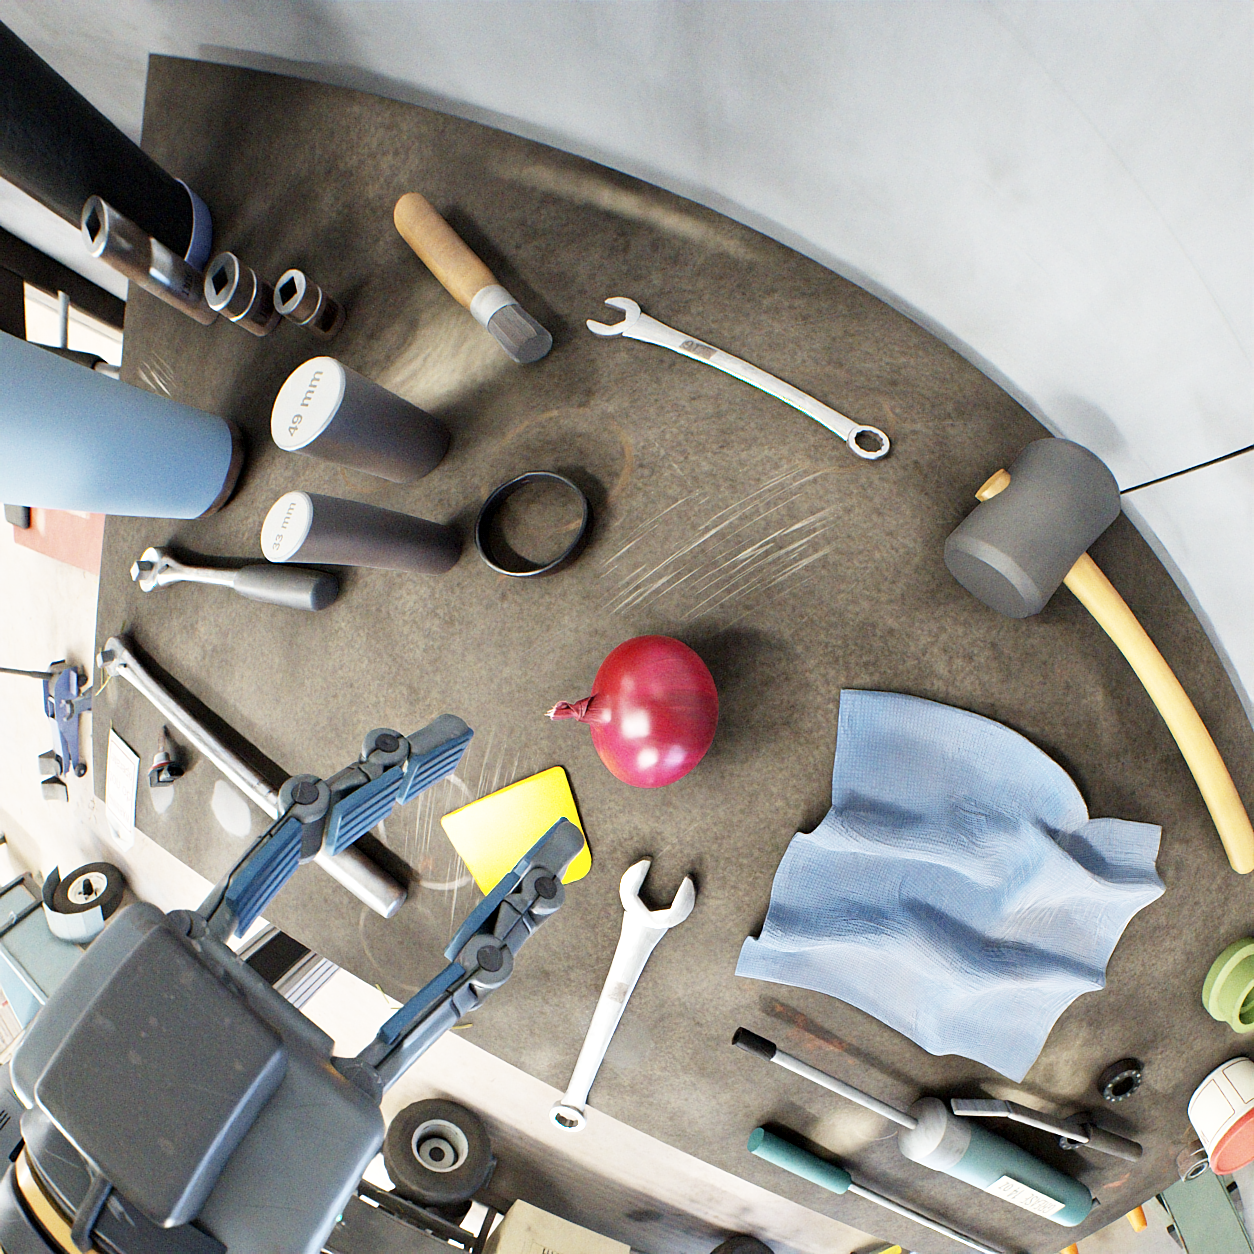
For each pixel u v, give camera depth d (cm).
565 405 12.1
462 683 23.9
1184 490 7.1
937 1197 53.1
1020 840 25.7
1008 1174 41.0
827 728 24.7
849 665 22.2
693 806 28.6
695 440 14.1
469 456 13.9
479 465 14.5
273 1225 6.4
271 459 10.0
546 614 21.3
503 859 31.4
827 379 10.4
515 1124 200.2
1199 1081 37.8
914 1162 48.9
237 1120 5.3
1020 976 30.1
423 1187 163.4
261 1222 6.2
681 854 30.7
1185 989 31.5
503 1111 195.4
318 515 8.6
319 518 8.7
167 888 133.2
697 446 14.3
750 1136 47.4
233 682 21.6
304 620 19.7
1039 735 22.5
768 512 16.9
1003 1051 38.1
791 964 35.0
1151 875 25.3
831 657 22.0
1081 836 25.7
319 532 9.3
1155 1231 151.2
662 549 18.8
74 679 57.5
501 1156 218.2
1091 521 10.4
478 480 15.2
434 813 29.6
